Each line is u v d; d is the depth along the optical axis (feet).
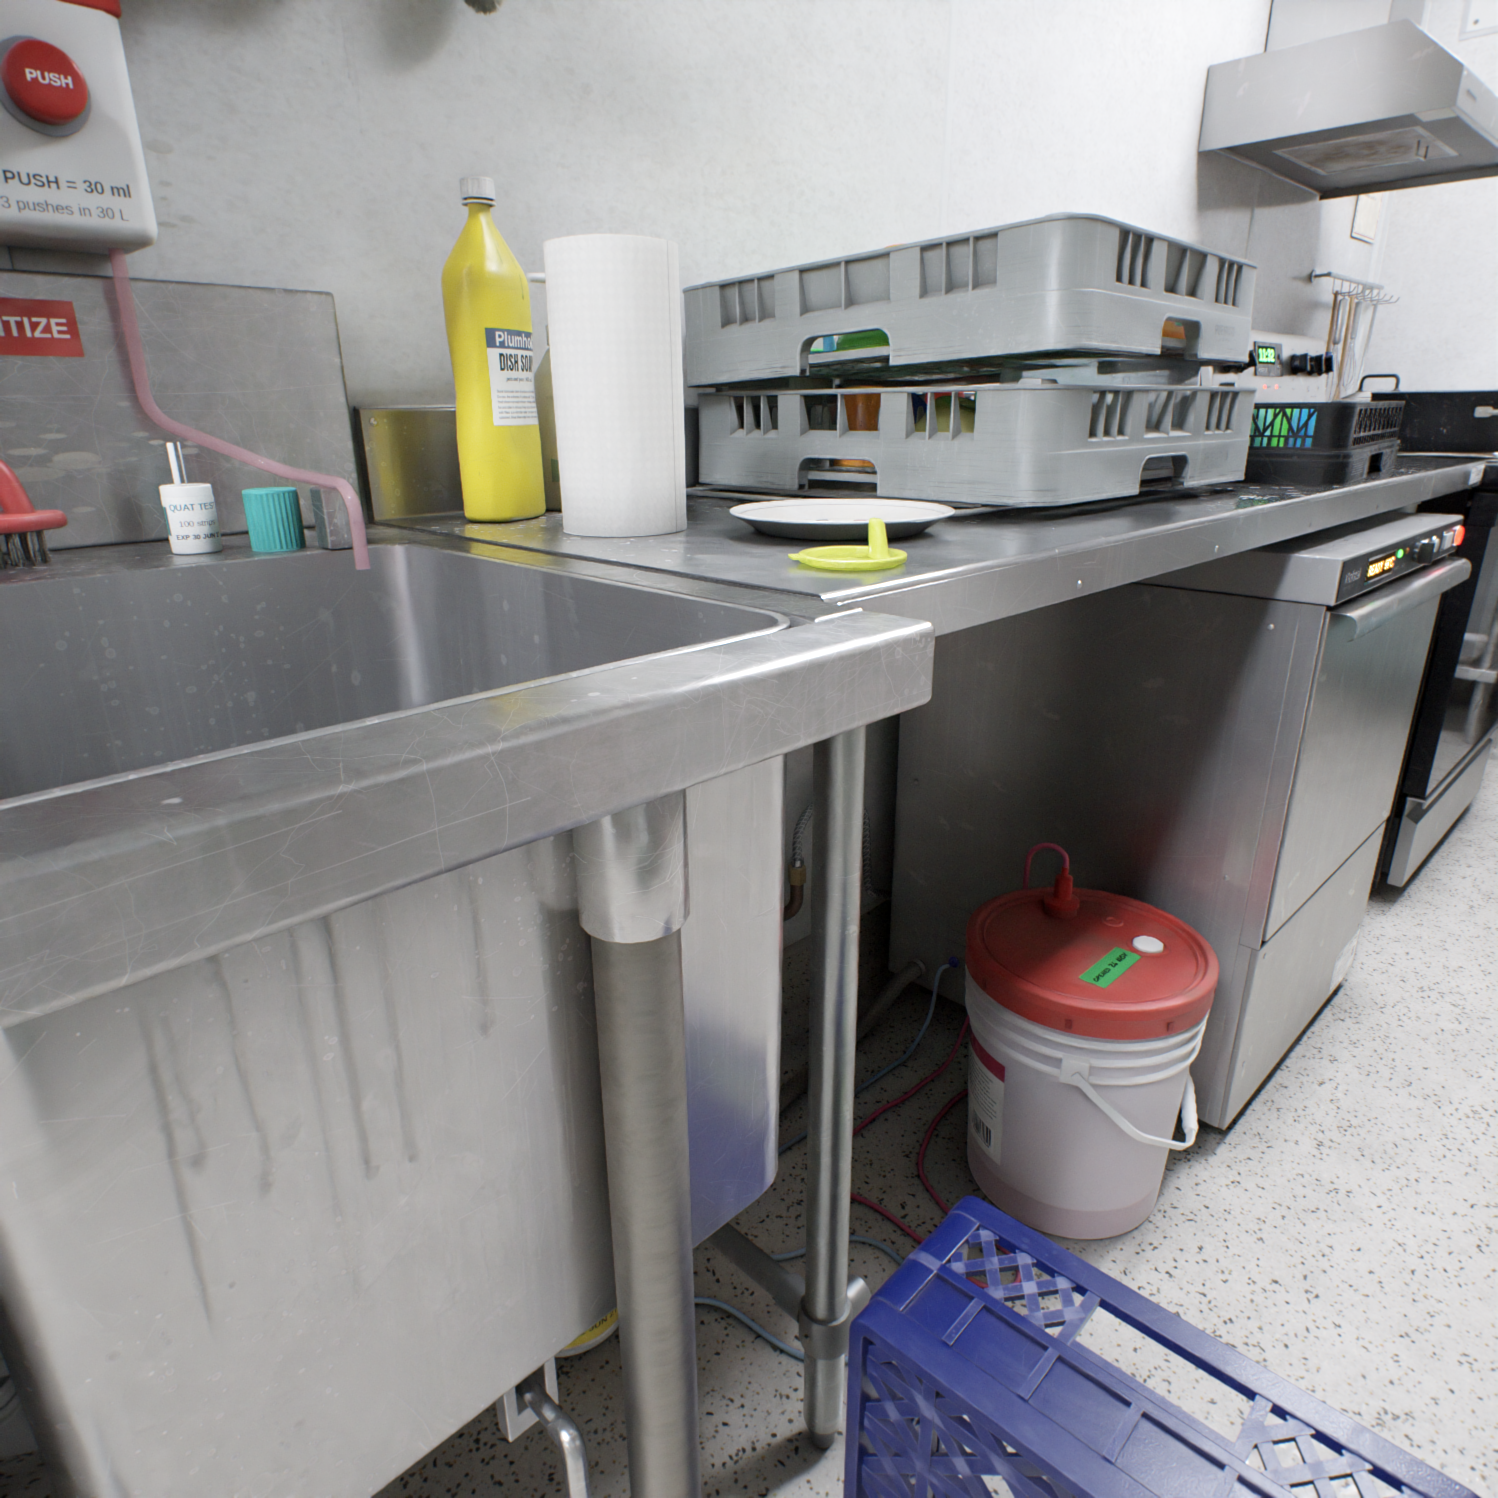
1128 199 6.065
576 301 2.529
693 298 3.641
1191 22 6.096
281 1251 1.229
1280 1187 4.393
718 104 3.789
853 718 1.530
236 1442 1.252
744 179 3.961
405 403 3.209
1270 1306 3.816
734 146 3.888
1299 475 4.221
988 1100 4.167
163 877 0.869
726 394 3.756
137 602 2.245
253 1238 1.197
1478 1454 3.274
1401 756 5.363
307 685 2.561
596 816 1.210
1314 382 8.238
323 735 1.104
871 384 4.624
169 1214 1.115
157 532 2.711
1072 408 2.916
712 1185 1.849
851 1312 3.120
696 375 3.722
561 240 2.499
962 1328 2.165
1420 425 6.183
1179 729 4.253
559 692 1.242
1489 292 8.931
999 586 2.292
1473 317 9.055
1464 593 6.079
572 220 3.473
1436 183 7.591
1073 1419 1.980
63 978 0.831
